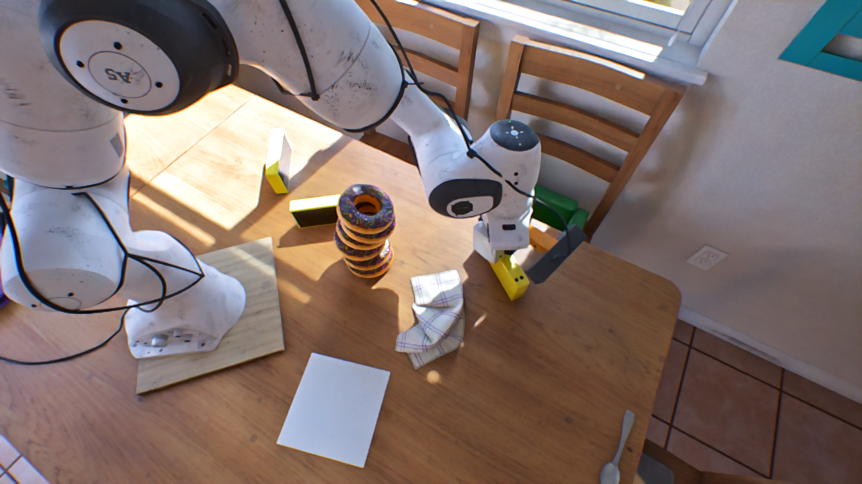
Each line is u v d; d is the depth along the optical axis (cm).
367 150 100.3
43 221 42.2
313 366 72.1
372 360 72.7
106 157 40.0
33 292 40.0
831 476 125.0
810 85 74.6
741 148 90.5
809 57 69.6
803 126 80.5
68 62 25.7
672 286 79.6
